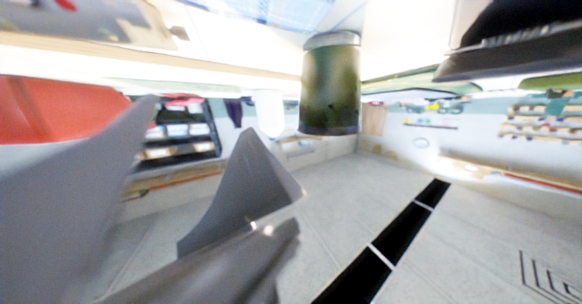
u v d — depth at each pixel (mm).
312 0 75
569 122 1493
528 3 66
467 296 991
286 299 989
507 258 1234
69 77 242
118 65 182
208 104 1837
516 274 1112
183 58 157
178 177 1726
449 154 2409
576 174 1516
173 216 1776
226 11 82
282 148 2490
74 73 217
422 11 87
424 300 974
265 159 82
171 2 77
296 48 138
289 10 82
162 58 147
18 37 102
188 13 86
